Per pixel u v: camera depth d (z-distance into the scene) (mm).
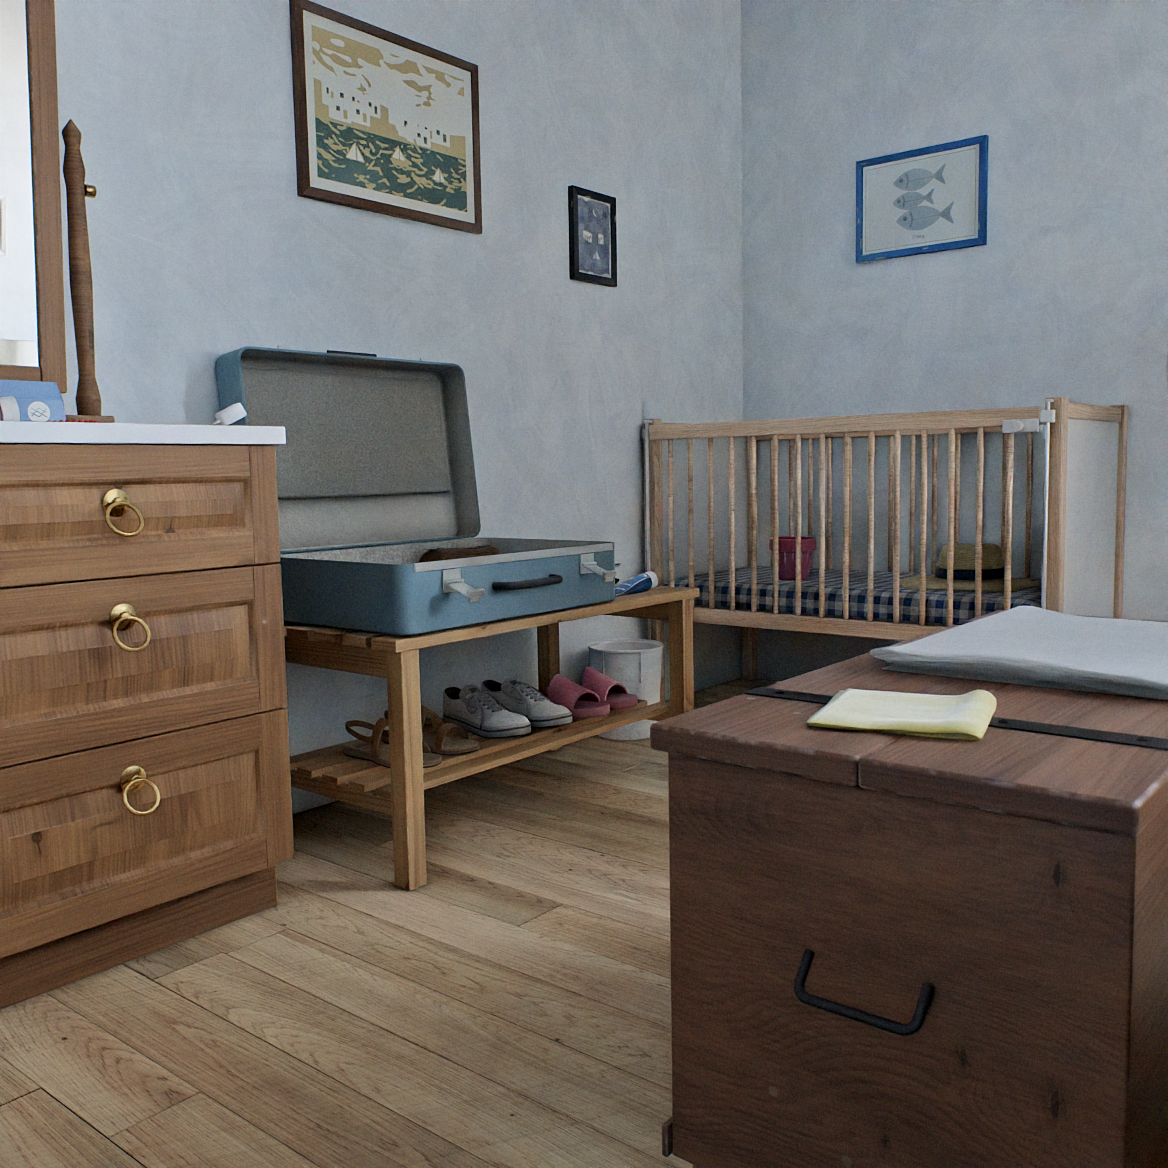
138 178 2122
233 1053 1456
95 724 1613
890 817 925
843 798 951
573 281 3139
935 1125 923
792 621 3083
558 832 2314
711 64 3631
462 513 2737
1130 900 808
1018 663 1219
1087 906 828
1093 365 3138
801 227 3681
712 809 1041
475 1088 1362
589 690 2647
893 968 935
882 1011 945
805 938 988
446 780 2136
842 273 3602
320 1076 1396
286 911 1924
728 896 1038
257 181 2325
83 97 2032
